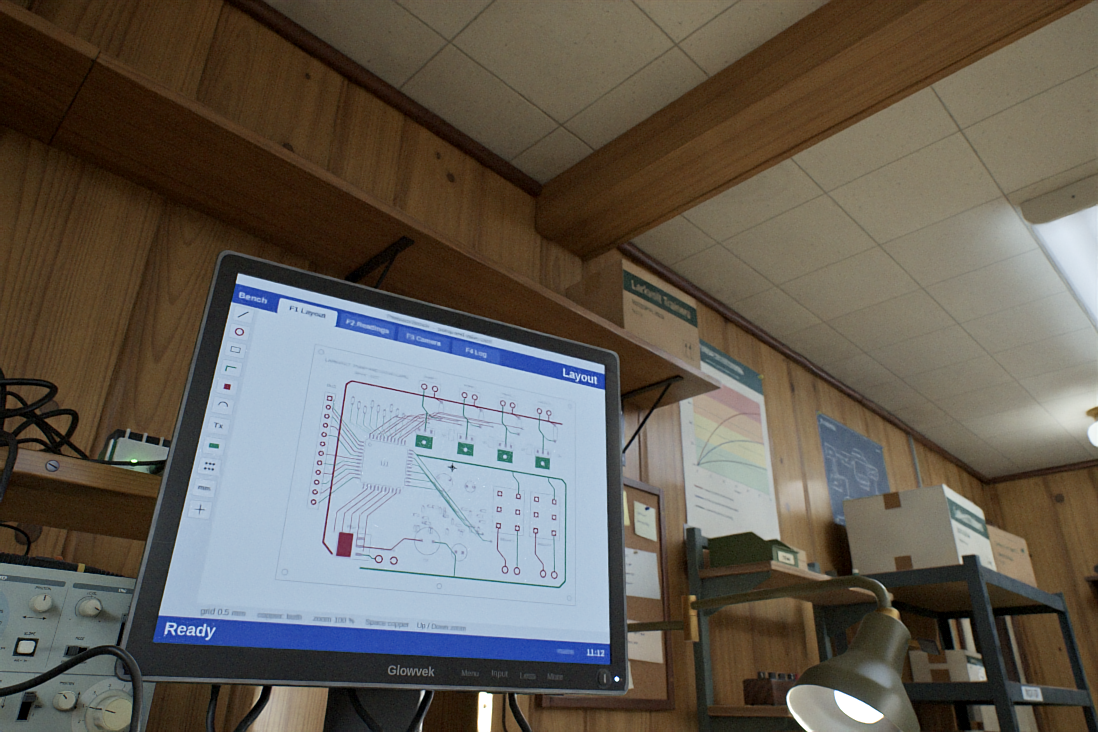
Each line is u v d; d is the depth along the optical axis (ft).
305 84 4.450
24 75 2.908
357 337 2.036
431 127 5.077
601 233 5.671
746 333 7.756
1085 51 4.553
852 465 8.723
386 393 2.014
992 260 6.647
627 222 5.538
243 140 3.224
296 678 1.642
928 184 5.713
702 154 4.852
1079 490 11.732
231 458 1.760
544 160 5.532
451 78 4.827
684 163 4.934
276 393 1.870
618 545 2.178
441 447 2.032
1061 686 11.117
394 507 1.905
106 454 2.073
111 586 1.771
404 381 2.054
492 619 1.917
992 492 12.607
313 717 3.368
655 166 4.941
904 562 7.008
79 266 3.223
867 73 4.219
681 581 5.664
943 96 4.901
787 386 8.091
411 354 2.096
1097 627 11.033
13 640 1.609
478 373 2.179
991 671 6.037
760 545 5.288
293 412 1.872
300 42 4.445
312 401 1.907
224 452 1.757
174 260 3.539
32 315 3.036
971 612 8.822
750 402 7.343
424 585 1.866
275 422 1.841
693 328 5.589
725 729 4.977
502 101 5.003
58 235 3.199
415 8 4.349
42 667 1.631
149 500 2.030
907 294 7.205
